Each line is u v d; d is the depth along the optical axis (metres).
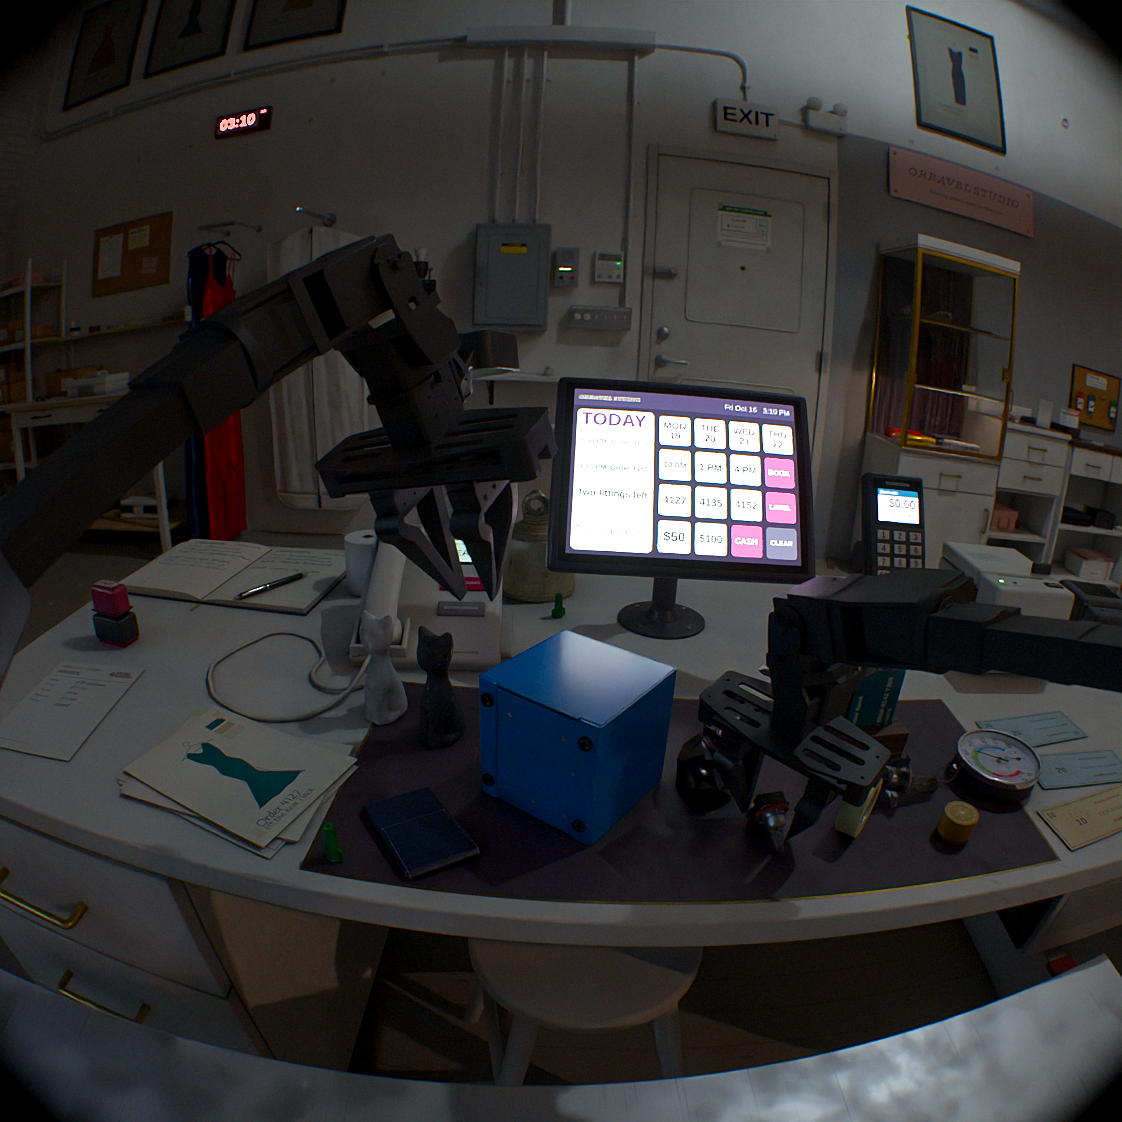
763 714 0.497
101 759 0.526
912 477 0.769
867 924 0.426
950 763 0.594
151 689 0.659
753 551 0.731
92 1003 0.512
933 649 0.302
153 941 0.483
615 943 0.433
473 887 0.452
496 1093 0.371
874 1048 0.389
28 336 2.883
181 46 2.602
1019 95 2.527
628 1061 0.935
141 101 2.733
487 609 0.809
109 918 0.480
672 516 0.740
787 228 2.993
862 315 3.124
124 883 0.454
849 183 2.878
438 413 0.376
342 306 0.293
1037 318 3.023
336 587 0.978
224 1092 0.326
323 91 2.788
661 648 0.840
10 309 3.135
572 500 0.745
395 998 1.040
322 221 3.058
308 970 0.728
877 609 0.343
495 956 0.703
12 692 0.599
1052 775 0.553
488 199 3.015
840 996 1.039
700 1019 1.021
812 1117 0.337
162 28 2.535
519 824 0.523
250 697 0.671
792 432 0.761
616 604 0.967
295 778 0.544
